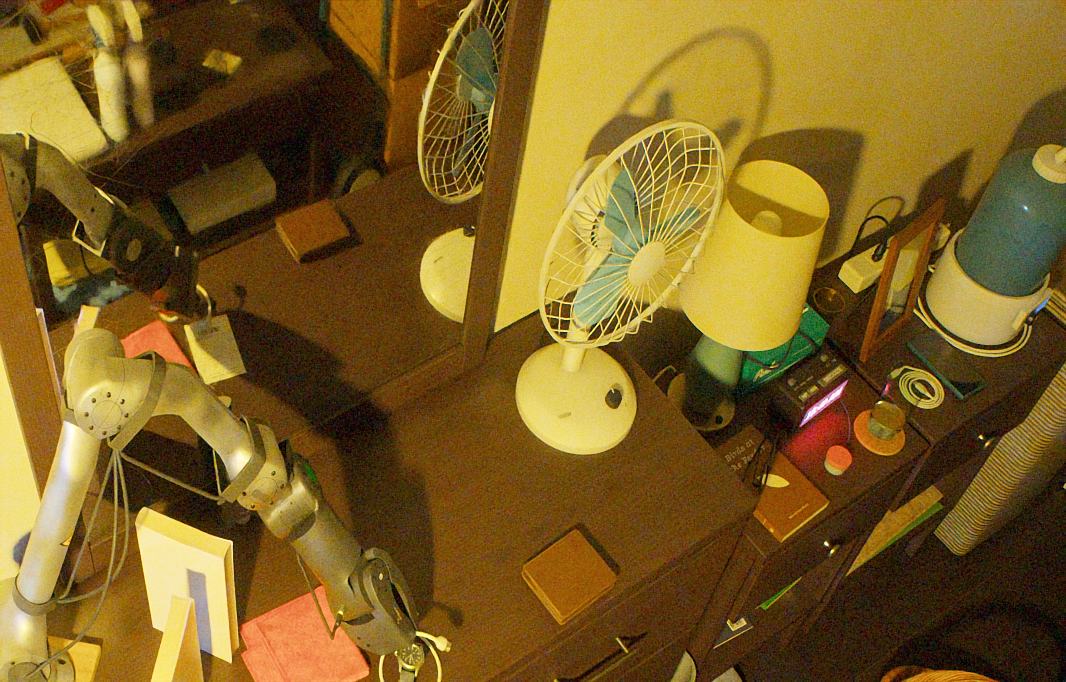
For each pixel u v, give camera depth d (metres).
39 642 1.247
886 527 2.374
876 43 1.820
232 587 1.314
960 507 2.478
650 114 1.598
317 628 1.418
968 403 1.974
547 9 1.346
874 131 2.010
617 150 1.270
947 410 1.965
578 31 1.402
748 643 2.228
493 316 1.703
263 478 1.164
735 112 1.718
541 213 1.603
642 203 1.735
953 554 2.546
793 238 1.597
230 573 1.291
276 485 1.179
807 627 2.421
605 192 1.385
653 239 1.347
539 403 1.593
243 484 1.159
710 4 1.515
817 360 1.937
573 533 1.488
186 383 1.059
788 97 1.775
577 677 1.589
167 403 1.054
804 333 1.975
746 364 1.935
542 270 1.360
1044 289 1.976
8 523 1.391
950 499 2.406
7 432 1.292
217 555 1.248
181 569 1.296
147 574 1.341
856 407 1.968
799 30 1.673
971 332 2.032
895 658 2.402
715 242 1.676
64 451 1.081
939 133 2.163
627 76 1.514
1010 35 2.067
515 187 1.531
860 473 1.890
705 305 1.723
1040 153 1.865
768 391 1.987
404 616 1.326
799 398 1.891
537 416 1.592
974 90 2.129
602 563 1.463
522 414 1.614
